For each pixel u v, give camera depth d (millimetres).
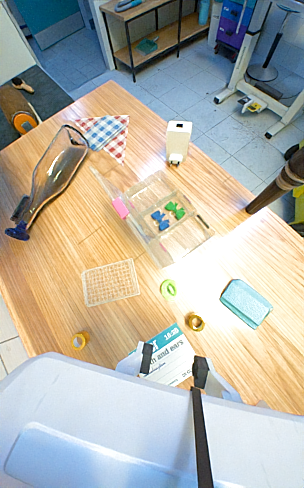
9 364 233
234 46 1671
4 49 802
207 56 1883
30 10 1882
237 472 55
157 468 55
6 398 64
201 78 1773
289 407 259
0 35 753
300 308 299
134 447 59
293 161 209
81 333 305
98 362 305
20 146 484
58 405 68
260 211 358
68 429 60
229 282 324
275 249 333
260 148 1444
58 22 2139
